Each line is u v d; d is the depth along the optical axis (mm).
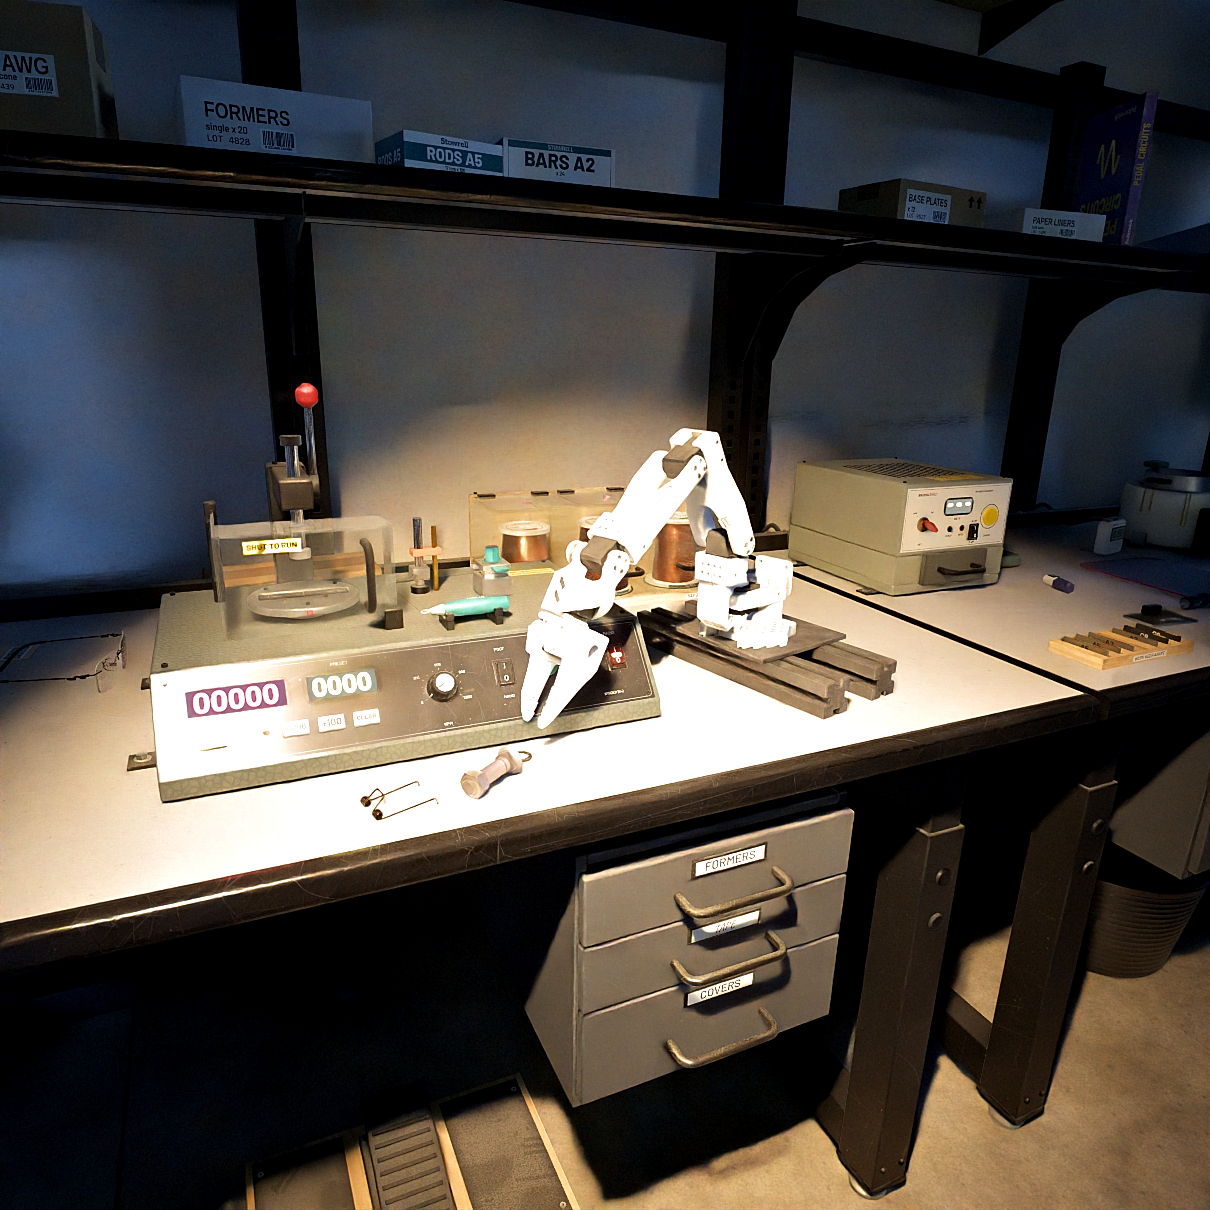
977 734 868
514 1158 1163
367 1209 1090
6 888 578
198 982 1543
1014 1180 1216
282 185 874
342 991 1537
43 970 1296
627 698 849
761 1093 1358
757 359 1509
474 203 981
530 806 699
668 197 1038
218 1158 1226
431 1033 1465
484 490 1511
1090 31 1781
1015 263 1373
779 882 843
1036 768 1430
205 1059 1397
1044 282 1755
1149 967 1605
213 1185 1185
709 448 832
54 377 1199
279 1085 1352
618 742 816
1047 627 1190
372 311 1351
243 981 1573
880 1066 1110
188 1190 1177
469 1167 1149
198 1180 1192
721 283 1466
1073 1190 1201
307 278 1176
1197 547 1647
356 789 720
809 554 1485
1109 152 1490
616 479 1613
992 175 1779
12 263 1142
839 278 1693
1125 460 2211
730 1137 1280
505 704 803
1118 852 1803
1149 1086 1378
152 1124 1276
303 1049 1424
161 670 716
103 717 845
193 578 1351
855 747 817
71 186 841
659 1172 1222
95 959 1325
